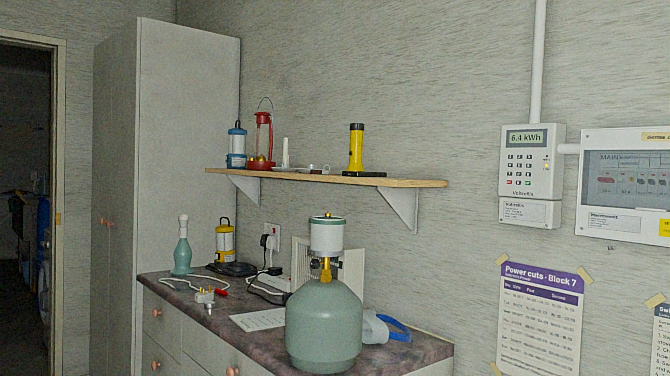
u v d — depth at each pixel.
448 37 1.372
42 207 3.613
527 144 1.120
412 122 1.478
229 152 2.122
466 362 1.324
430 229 1.423
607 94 1.041
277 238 2.068
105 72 2.432
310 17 1.894
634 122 1.000
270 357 1.208
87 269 2.773
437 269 1.402
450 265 1.366
